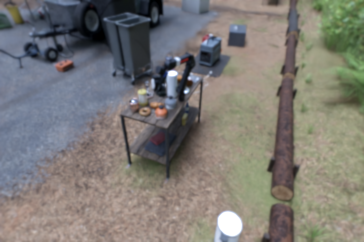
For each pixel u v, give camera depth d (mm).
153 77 1820
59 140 2626
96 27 4555
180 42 5341
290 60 4115
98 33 4611
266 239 1630
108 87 3605
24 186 2139
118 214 1926
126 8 4129
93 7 4344
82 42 5172
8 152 2473
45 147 2535
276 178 2053
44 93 3422
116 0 3923
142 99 2032
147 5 5613
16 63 4201
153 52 4816
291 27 5674
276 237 1630
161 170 2298
